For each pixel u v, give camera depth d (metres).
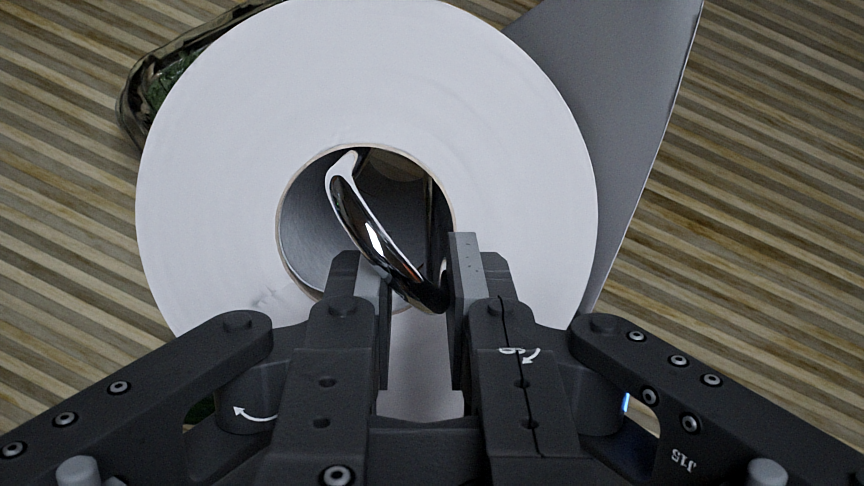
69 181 0.548
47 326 0.515
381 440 0.096
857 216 0.591
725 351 0.548
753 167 0.596
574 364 0.122
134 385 0.105
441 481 0.089
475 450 0.095
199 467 0.117
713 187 0.588
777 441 0.095
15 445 0.091
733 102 0.613
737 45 0.630
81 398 0.102
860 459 0.092
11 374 0.503
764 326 0.556
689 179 0.588
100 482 0.091
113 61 0.580
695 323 0.553
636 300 0.555
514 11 0.622
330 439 0.087
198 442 0.122
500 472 0.079
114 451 0.096
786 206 0.588
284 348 0.125
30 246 0.531
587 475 0.078
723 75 0.620
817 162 0.602
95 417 0.098
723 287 0.563
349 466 0.079
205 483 0.114
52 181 0.547
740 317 0.557
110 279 0.528
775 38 0.636
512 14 0.621
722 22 0.636
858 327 0.562
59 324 0.516
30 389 0.501
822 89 0.624
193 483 0.112
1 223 0.534
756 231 0.579
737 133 0.604
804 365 0.550
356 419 0.091
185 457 0.109
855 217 0.590
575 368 0.121
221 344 0.116
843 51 0.638
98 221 0.540
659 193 0.583
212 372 0.110
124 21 0.591
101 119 0.564
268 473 0.078
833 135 0.611
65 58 0.577
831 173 0.600
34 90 0.567
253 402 0.122
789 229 0.582
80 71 0.575
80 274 0.528
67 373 0.506
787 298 0.565
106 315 0.520
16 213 0.537
